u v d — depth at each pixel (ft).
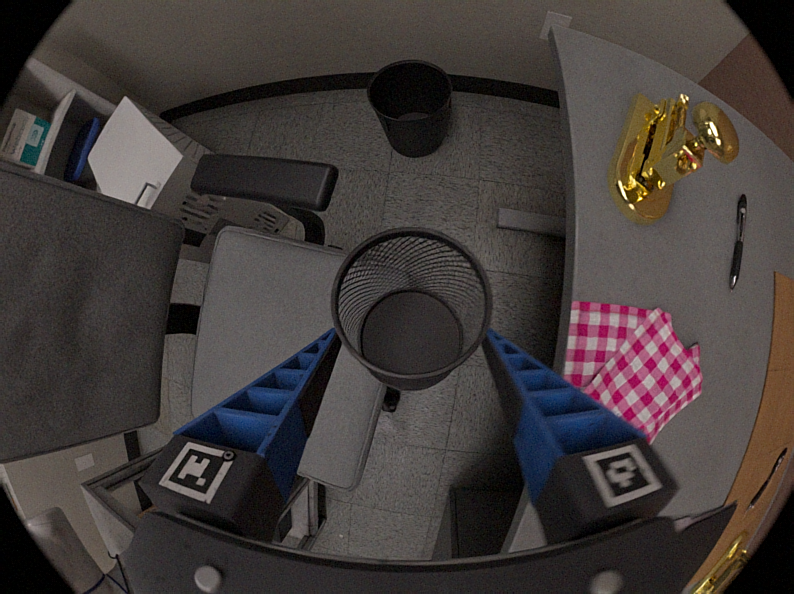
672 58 1.477
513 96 3.096
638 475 0.176
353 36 2.419
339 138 3.391
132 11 1.269
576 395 0.316
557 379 0.350
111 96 2.387
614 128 0.761
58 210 0.716
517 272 3.103
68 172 1.934
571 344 0.764
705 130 0.354
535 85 2.790
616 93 0.759
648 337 0.713
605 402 0.715
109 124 1.829
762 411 0.598
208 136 3.667
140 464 1.882
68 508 1.746
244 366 1.811
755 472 0.566
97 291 1.040
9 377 0.485
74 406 0.884
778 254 0.618
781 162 0.587
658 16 1.110
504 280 3.118
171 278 1.571
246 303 1.798
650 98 0.738
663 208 0.690
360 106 3.377
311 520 2.823
